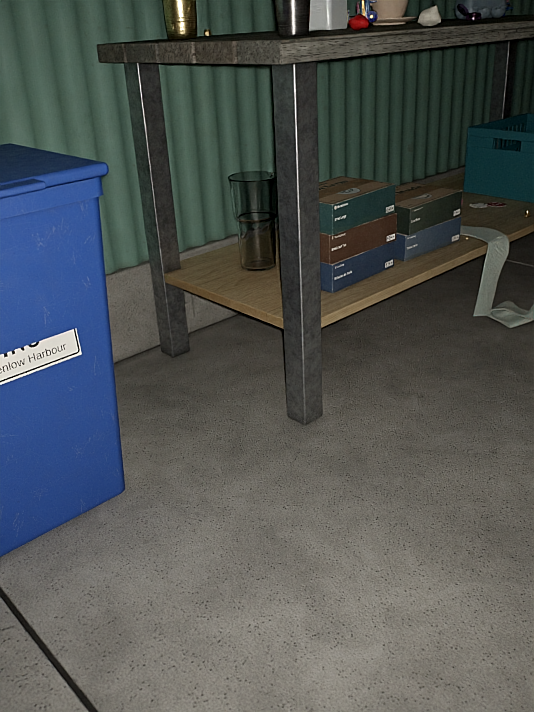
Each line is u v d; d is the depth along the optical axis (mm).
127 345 1878
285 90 1241
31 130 1538
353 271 1627
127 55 1481
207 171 1916
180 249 1918
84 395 1213
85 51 1577
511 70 2602
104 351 1210
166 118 1761
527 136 2162
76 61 1557
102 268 1153
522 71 2849
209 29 1701
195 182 1885
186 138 1829
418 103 2463
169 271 1789
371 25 1891
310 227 1359
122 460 1336
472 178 2358
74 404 1205
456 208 1855
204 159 1899
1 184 975
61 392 1178
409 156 2504
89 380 1210
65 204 1063
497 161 2268
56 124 1570
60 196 1047
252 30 1865
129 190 1758
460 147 2730
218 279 1720
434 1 2359
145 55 1434
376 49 1307
